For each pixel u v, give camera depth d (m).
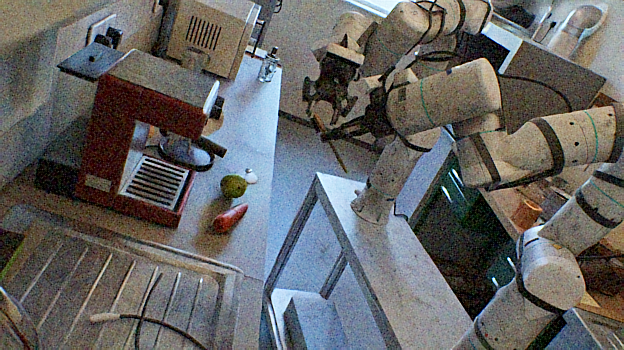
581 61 2.852
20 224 0.903
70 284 0.842
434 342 1.318
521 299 1.076
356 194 1.846
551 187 2.188
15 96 0.707
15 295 0.781
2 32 0.100
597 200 1.031
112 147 0.968
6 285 0.786
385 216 1.772
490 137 0.923
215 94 1.059
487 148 0.920
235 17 1.889
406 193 3.150
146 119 0.942
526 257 1.098
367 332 2.440
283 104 4.442
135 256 0.961
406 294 1.459
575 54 2.925
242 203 1.272
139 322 0.817
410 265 1.612
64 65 0.904
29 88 0.749
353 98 1.144
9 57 0.653
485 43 3.338
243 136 1.623
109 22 1.252
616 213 1.024
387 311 1.351
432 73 1.579
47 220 0.939
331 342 1.915
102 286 0.866
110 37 1.202
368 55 1.258
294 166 3.722
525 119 2.695
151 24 1.811
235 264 1.055
